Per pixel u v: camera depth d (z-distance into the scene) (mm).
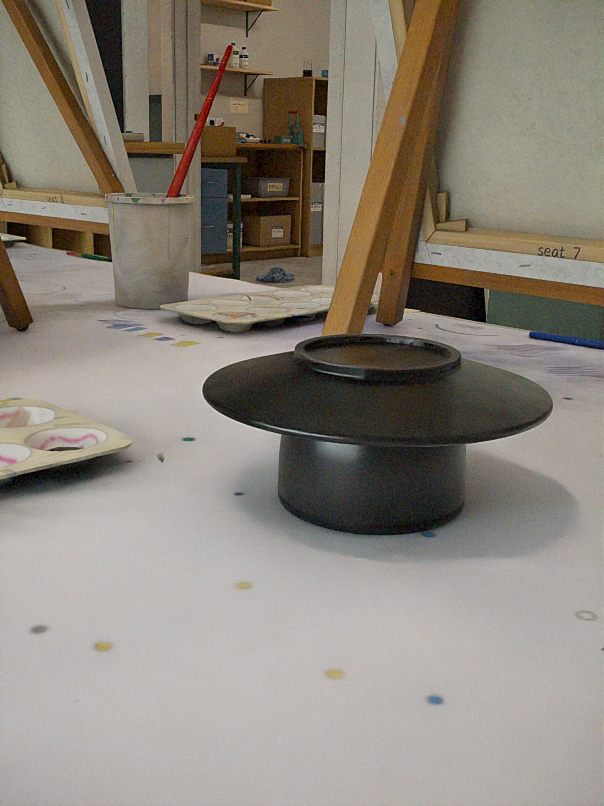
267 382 409
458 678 302
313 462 412
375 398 384
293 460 422
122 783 249
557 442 549
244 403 394
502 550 399
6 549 387
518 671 307
